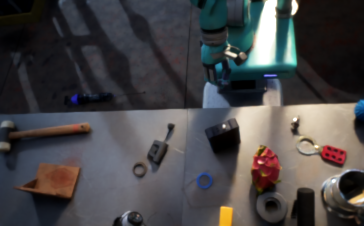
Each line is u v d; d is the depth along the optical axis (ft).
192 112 3.179
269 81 5.497
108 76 7.367
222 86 2.410
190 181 2.886
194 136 3.064
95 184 3.085
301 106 2.950
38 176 3.236
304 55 6.457
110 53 7.652
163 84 6.929
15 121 3.641
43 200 3.138
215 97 5.602
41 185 3.184
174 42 7.353
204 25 2.082
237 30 2.995
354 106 2.839
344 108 2.851
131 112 3.341
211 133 2.575
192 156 2.983
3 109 7.663
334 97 5.943
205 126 3.083
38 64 8.036
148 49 7.439
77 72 7.633
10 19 8.673
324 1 6.901
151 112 3.286
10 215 3.149
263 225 2.594
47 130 3.375
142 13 7.974
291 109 2.959
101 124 3.361
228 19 2.811
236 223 2.647
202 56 2.232
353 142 2.710
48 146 3.394
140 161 3.081
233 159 2.883
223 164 2.884
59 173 3.193
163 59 7.217
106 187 3.046
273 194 2.555
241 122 3.016
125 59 7.467
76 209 3.020
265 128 2.938
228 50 2.211
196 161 2.953
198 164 2.937
